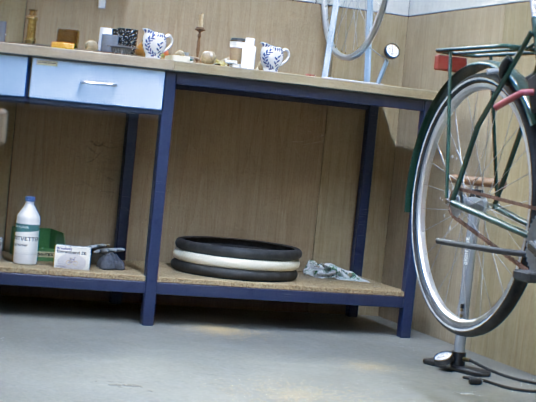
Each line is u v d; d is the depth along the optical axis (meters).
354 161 5.271
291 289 4.629
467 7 4.806
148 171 5.000
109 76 4.333
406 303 4.769
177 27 4.988
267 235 5.178
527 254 3.017
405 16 5.302
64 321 4.363
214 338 4.330
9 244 4.849
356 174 5.279
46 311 4.550
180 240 4.743
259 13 5.090
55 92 4.279
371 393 3.603
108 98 4.339
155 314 4.763
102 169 4.941
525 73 4.372
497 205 3.384
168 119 4.423
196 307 5.076
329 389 3.605
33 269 4.326
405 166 5.223
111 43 4.449
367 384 3.739
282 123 5.159
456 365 4.127
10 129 4.814
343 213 5.275
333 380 3.753
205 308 5.073
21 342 3.855
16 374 3.357
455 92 3.497
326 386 3.646
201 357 3.928
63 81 4.285
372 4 4.853
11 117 4.812
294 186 5.197
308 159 5.207
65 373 3.446
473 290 4.611
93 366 3.593
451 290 4.770
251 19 5.081
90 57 4.288
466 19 4.808
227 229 5.122
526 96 3.142
